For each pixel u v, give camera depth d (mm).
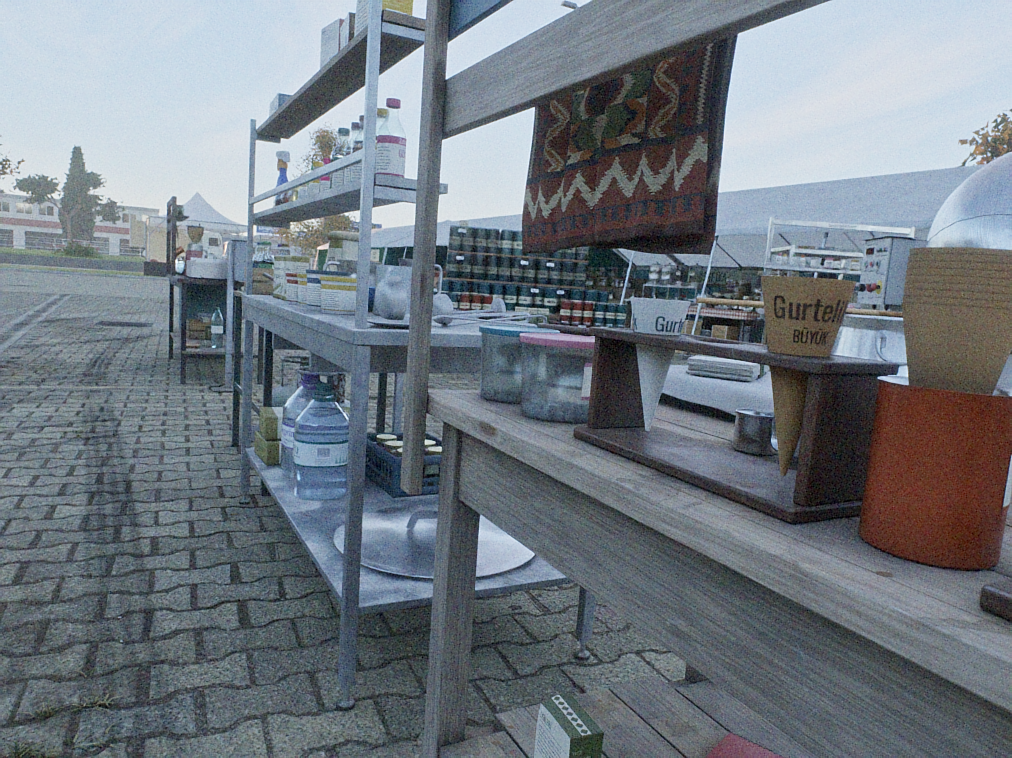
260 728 1453
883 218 8938
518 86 827
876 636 435
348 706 1532
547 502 846
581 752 929
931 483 491
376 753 1402
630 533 708
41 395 4626
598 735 935
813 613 521
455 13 984
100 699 1510
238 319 3605
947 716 436
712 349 656
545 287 7549
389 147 1523
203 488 2969
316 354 1730
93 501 2722
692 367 1159
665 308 763
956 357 491
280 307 2061
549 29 767
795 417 624
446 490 1083
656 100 754
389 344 1449
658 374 788
